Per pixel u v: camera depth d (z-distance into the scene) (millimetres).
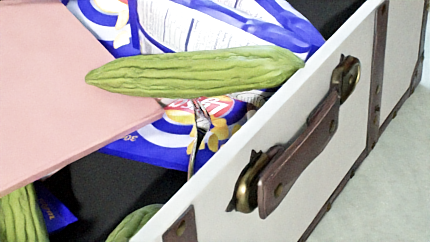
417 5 645
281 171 417
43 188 578
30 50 574
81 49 599
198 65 508
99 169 622
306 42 498
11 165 492
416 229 546
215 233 400
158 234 345
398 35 616
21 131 515
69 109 548
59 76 568
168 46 555
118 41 637
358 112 573
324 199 555
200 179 379
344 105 538
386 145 640
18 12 598
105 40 642
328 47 493
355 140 586
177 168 564
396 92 659
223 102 616
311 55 511
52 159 510
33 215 494
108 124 554
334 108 472
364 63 554
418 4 647
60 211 547
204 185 374
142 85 539
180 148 572
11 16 592
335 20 730
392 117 664
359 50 535
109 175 614
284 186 426
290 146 428
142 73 536
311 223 539
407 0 612
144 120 573
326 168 540
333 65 495
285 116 444
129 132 567
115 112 566
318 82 478
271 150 429
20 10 601
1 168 487
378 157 626
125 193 591
